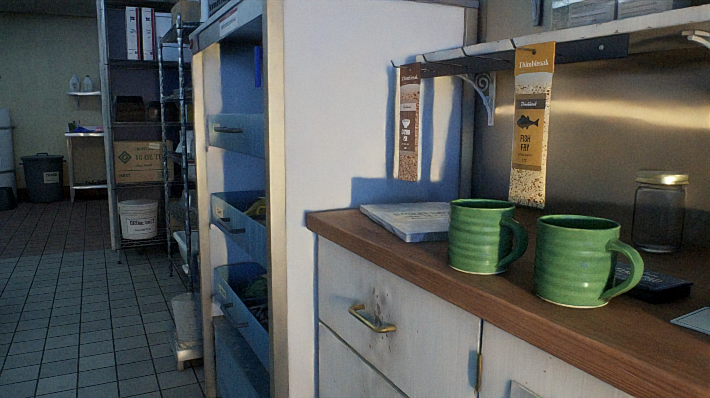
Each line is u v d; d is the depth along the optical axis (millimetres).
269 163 1104
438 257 768
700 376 410
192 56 1829
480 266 680
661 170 832
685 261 748
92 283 3469
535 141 781
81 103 7140
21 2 6106
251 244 1423
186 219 2794
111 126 3772
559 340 515
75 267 3833
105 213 5991
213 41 1514
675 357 444
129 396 2065
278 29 1070
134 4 4028
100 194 7415
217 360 1982
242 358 1686
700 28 657
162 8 4247
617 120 968
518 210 1164
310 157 1152
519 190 821
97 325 2769
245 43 1921
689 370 420
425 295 773
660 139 895
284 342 1179
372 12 1167
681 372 417
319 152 1160
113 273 3697
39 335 2627
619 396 486
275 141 1102
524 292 614
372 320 931
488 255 676
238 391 1693
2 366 2289
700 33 671
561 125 1087
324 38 1126
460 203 745
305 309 1201
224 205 1692
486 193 1313
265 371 1600
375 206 1110
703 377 408
